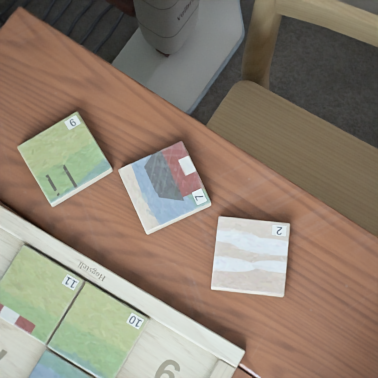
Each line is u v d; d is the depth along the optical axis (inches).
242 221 29.76
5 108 31.48
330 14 37.75
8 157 31.02
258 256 29.45
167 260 29.94
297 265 29.77
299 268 29.74
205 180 30.60
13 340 29.23
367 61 62.85
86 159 30.47
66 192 30.19
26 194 30.67
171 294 29.65
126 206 30.45
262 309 29.44
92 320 28.88
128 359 28.96
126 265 29.94
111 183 30.68
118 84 31.58
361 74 62.62
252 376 29.13
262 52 42.22
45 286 29.21
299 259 29.82
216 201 30.40
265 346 29.13
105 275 29.36
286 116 43.54
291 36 63.50
